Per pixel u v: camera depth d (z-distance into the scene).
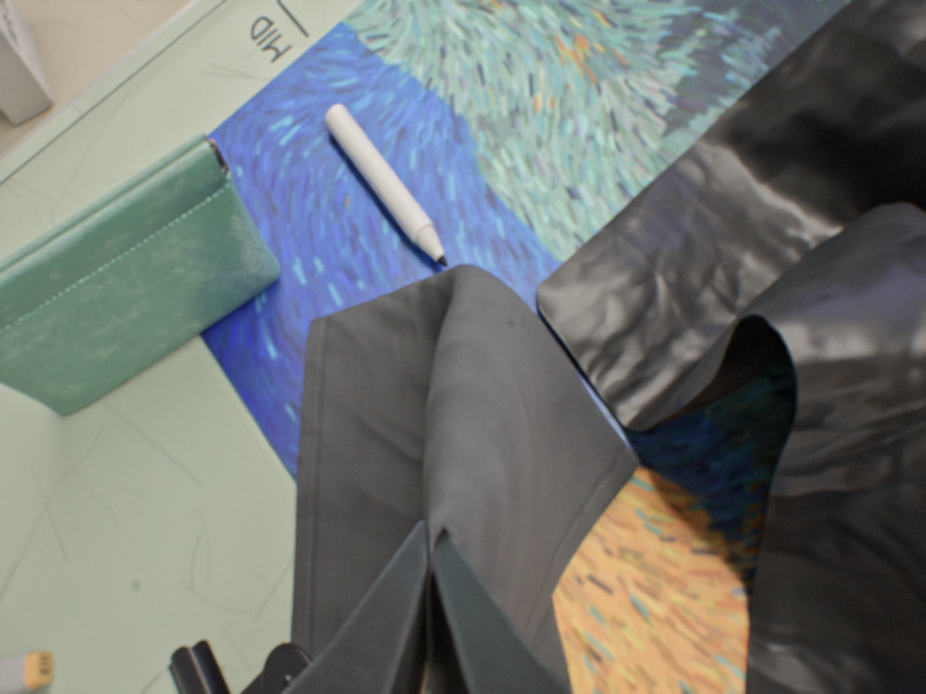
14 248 0.338
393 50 0.360
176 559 0.288
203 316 0.301
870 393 0.187
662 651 0.266
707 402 0.249
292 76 0.358
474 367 0.187
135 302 0.267
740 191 0.322
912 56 0.272
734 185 0.323
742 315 0.245
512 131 0.341
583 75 0.349
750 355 0.222
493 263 0.320
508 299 0.255
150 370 0.315
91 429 0.308
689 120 0.338
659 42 0.353
